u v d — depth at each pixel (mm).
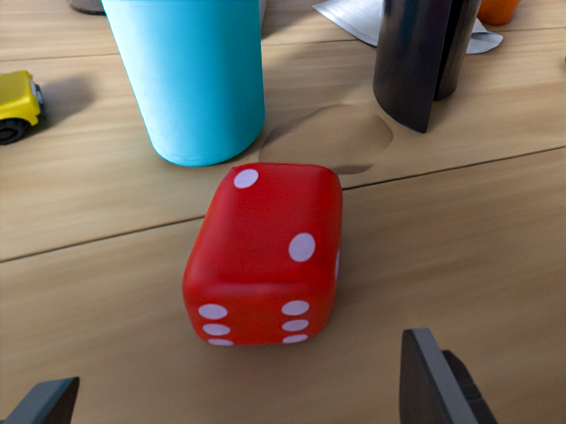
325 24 384
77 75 278
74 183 211
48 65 283
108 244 187
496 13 421
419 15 225
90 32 322
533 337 178
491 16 424
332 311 175
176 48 172
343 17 399
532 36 423
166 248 189
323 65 328
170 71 178
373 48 360
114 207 202
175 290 175
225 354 159
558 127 302
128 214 200
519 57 383
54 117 245
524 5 491
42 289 170
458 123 291
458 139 276
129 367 153
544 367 170
